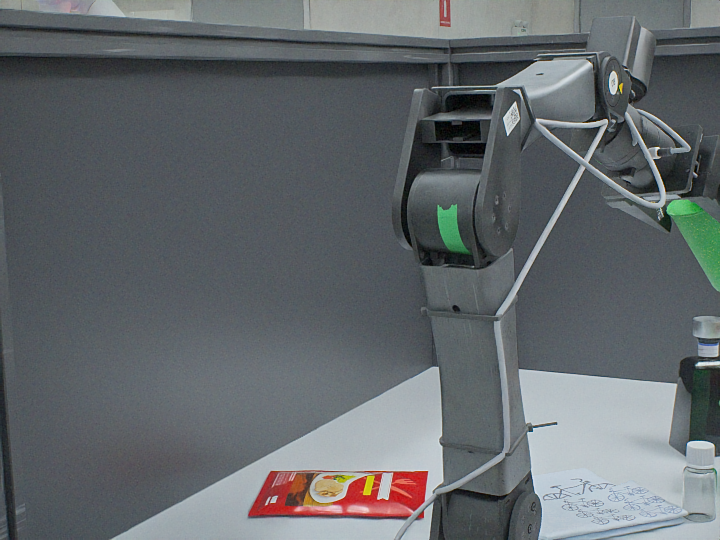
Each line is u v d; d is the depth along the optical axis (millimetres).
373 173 1792
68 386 1202
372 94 1775
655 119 1111
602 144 1094
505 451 905
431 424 1683
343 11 8742
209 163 1404
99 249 1234
